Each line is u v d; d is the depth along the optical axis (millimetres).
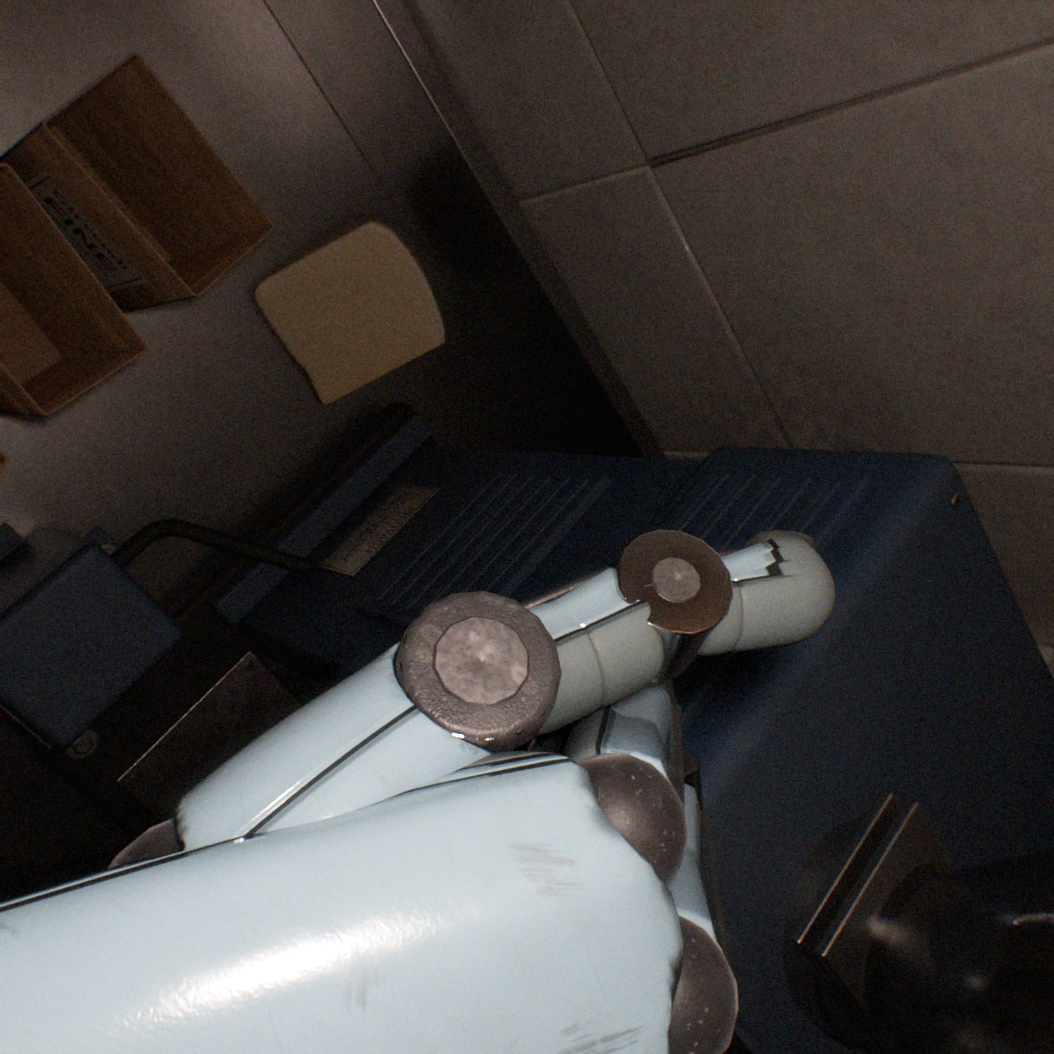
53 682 514
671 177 550
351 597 572
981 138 429
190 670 621
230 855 119
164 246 617
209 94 632
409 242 716
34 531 598
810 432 622
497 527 531
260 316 660
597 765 138
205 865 118
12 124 575
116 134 541
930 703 391
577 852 124
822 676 353
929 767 394
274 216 660
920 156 451
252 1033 109
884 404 566
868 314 529
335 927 114
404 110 628
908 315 513
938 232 470
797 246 527
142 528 601
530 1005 119
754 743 338
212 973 109
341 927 114
